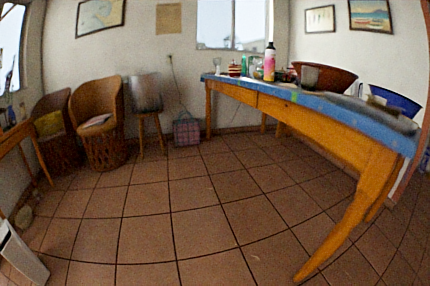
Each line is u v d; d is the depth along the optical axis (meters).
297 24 1.522
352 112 0.268
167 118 1.800
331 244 0.365
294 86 0.631
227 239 0.799
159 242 0.753
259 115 2.161
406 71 0.504
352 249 0.611
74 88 1.247
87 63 1.195
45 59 0.900
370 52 0.792
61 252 0.504
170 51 1.470
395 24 0.404
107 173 1.264
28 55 0.611
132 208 0.950
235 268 0.642
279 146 1.830
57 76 1.083
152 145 1.788
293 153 1.682
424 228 0.401
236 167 1.435
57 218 0.705
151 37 1.333
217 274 0.614
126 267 0.581
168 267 0.628
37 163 0.982
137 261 0.627
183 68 1.600
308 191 1.127
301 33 1.520
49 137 0.936
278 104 0.601
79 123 1.180
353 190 1.079
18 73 0.574
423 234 0.366
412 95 0.512
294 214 0.937
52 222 0.657
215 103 1.899
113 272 0.534
